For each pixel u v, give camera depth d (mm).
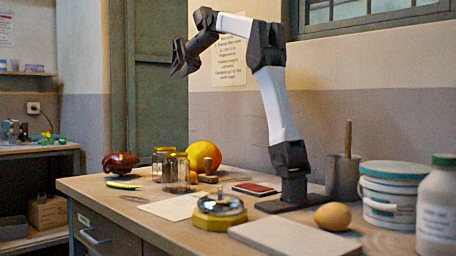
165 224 752
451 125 854
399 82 939
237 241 664
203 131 1556
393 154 958
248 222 766
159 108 2535
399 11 982
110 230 942
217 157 1212
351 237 685
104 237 973
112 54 2310
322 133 1117
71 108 2739
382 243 657
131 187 1022
